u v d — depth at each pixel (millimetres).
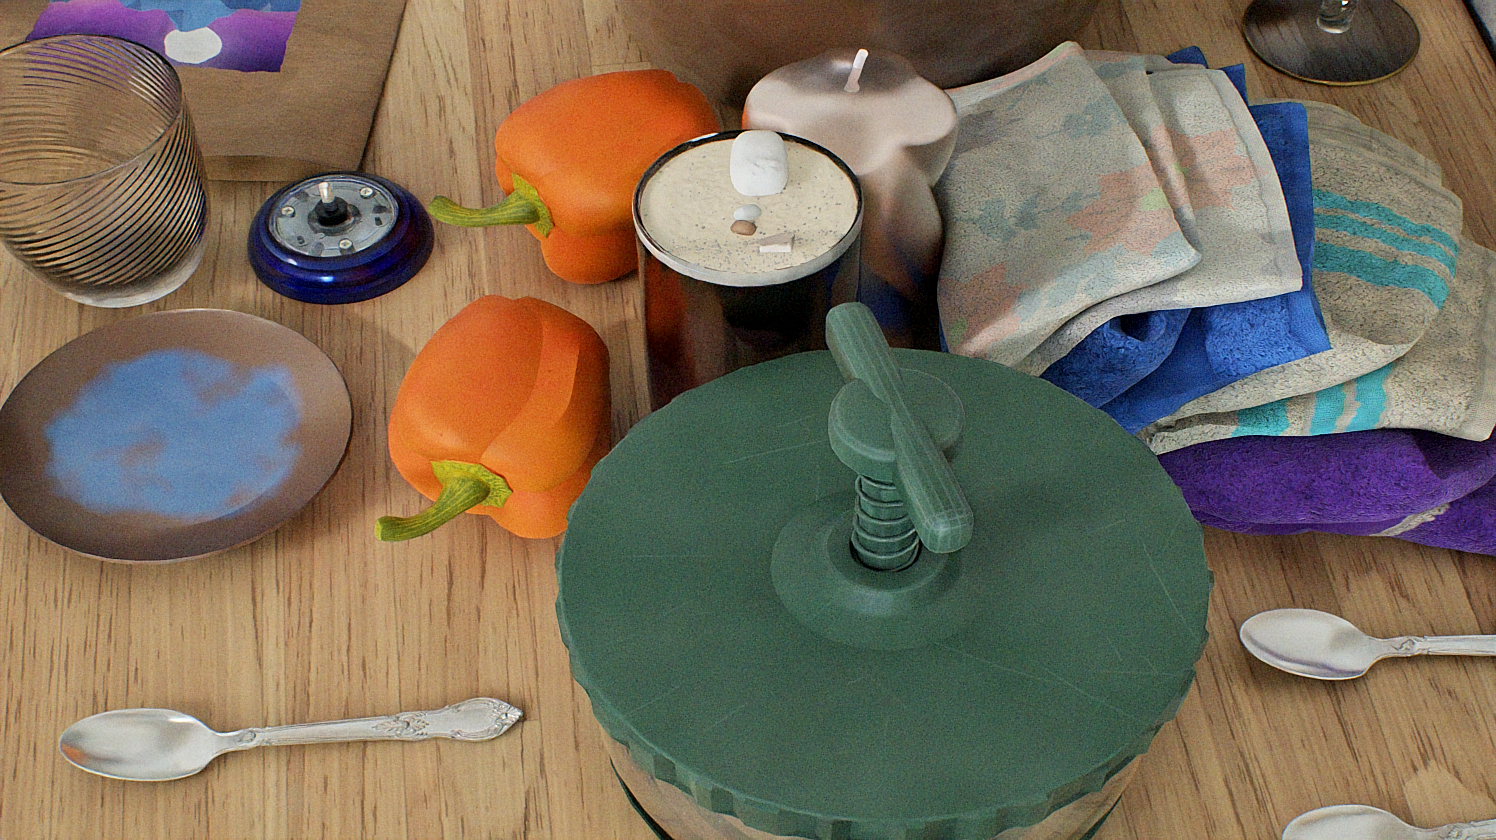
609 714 601
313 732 712
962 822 585
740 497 643
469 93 902
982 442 654
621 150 791
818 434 656
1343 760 707
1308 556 756
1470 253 817
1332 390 736
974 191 772
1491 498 743
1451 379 734
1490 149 875
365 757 713
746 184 672
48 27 917
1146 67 830
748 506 641
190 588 754
